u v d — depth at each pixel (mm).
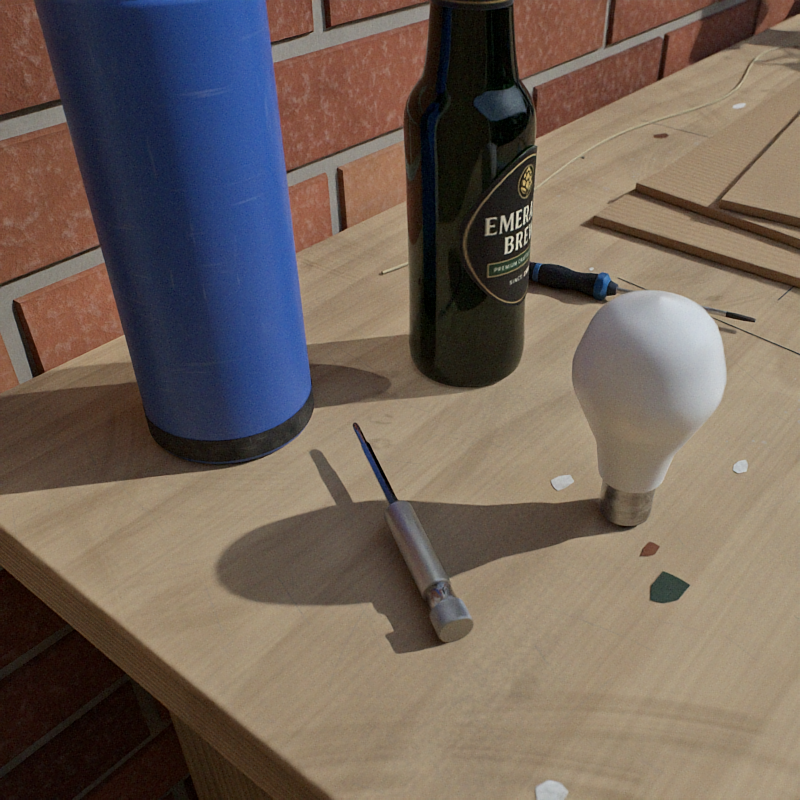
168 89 291
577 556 355
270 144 329
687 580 346
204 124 302
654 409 307
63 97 305
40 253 433
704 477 395
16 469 388
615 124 755
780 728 295
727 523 372
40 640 530
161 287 336
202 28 285
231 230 329
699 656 317
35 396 430
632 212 598
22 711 542
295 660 312
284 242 355
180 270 331
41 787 582
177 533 360
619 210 600
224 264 335
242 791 586
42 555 348
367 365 458
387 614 329
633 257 561
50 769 582
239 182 321
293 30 502
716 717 298
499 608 333
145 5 275
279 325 368
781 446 414
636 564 352
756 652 320
